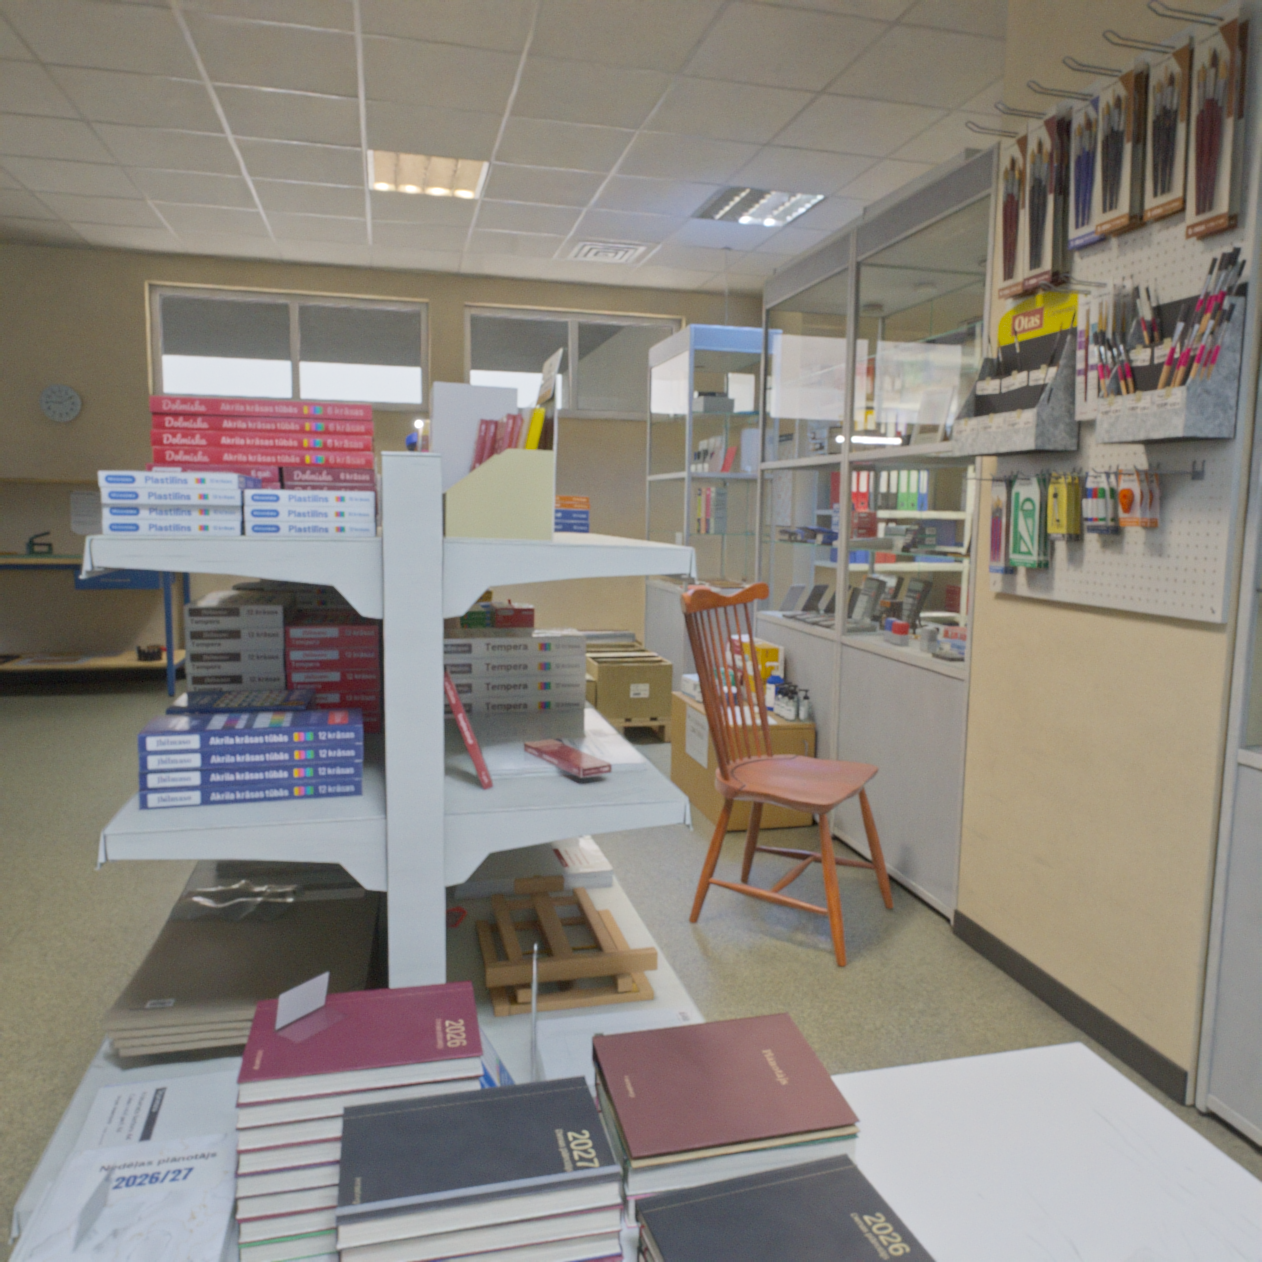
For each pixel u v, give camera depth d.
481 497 1.080
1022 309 2.613
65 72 3.924
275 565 1.018
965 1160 1.049
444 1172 0.781
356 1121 0.843
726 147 4.621
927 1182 1.013
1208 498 2.036
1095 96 2.282
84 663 6.394
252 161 4.910
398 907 1.075
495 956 1.600
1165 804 2.185
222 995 1.318
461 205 5.572
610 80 3.918
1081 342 2.347
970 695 2.912
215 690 1.399
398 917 1.077
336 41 3.627
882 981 2.689
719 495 5.726
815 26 3.457
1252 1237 0.943
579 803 1.132
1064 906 2.518
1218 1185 1.016
